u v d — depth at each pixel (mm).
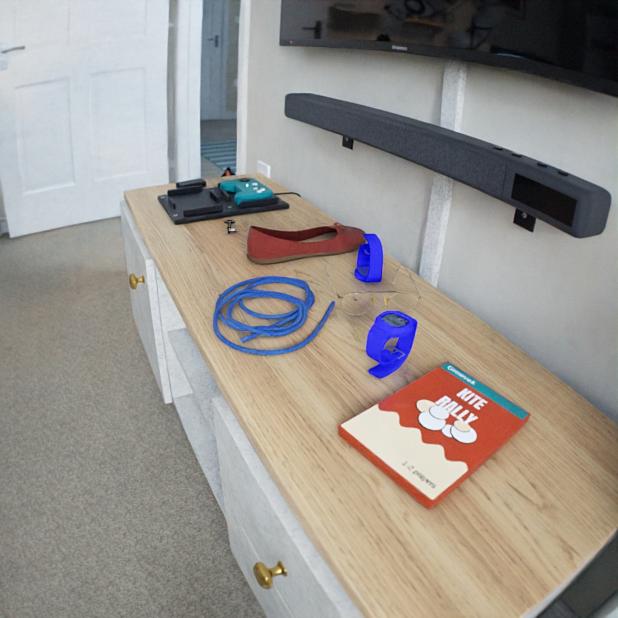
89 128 2128
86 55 1932
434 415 509
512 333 722
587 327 584
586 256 566
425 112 793
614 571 541
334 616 356
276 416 520
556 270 619
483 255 750
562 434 494
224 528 913
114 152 2256
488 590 328
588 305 577
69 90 1980
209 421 782
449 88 702
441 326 695
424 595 330
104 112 2128
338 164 1092
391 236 970
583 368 599
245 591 783
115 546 836
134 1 1901
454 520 399
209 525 916
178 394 1092
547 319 650
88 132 2136
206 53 4899
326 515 407
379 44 742
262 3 1256
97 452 1059
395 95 853
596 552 378
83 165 2205
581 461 454
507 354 637
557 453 468
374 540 383
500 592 325
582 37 408
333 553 370
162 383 1059
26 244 2117
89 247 2092
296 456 470
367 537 386
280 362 606
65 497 924
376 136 784
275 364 602
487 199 715
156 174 2425
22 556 759
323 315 708
